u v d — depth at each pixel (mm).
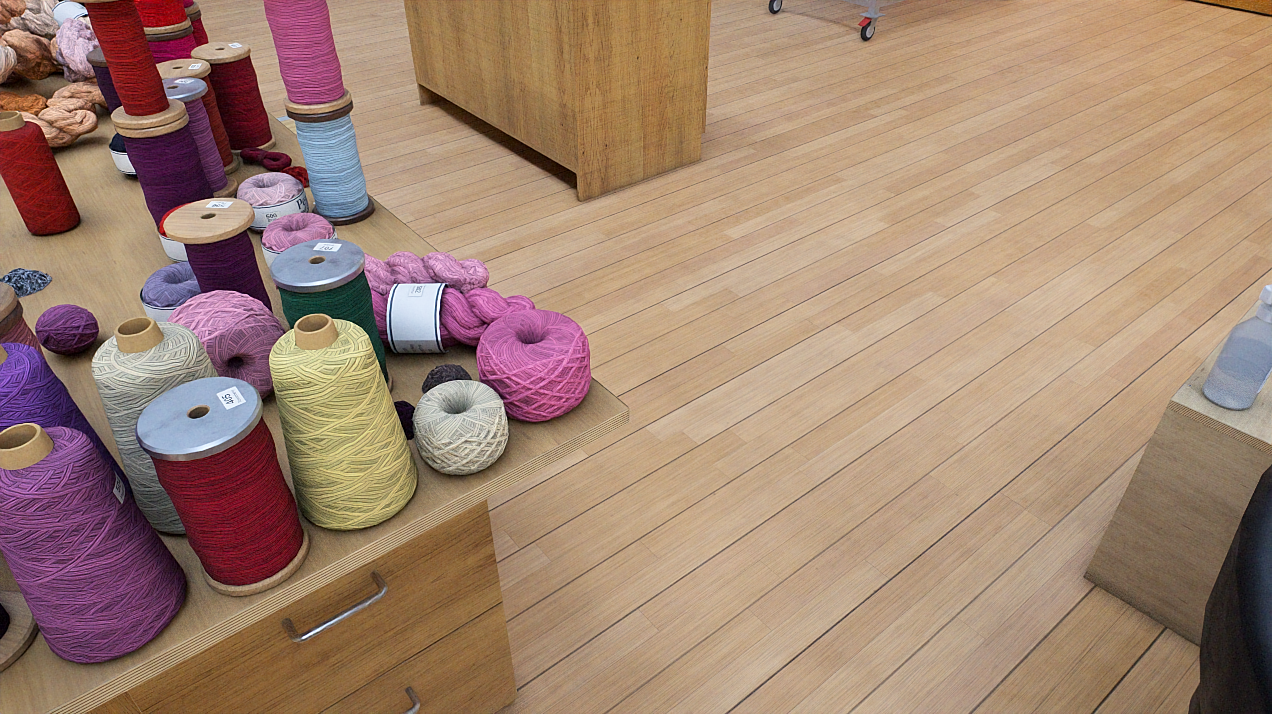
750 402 2048
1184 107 3623
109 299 960
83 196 1170
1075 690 1436
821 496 1798
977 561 1658
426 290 849
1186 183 3023
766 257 2606
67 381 840
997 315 2348
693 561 1659
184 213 807
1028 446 1922
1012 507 1772
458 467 713
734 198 2931
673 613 1562
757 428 1972
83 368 857
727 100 3697
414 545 1056
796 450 1912
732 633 1527
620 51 2717
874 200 2918
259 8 4911
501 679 1326
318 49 980
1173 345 2234
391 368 856
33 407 605
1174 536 1451
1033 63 4096
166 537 678
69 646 570
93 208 1141
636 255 2617
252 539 606
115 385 598
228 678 964
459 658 1229
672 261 2587
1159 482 1431
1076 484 1826
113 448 762
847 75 3959
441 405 724
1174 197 2933
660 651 1498
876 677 1456
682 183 3028
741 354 2204
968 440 1938
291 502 639
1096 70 4012
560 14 2584
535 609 1569
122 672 582
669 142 3046
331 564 656
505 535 1712
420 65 3507
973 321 2325
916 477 1843
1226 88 3812
